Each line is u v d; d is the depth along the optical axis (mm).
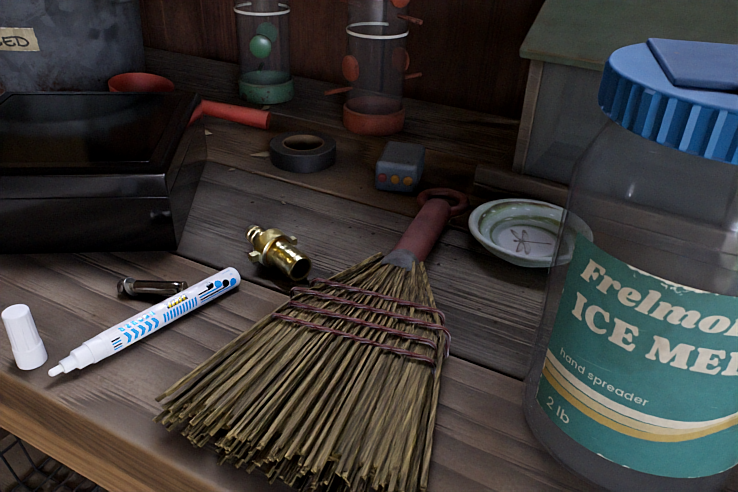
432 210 486
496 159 639
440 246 485
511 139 689
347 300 379
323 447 281
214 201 538
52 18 680
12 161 427
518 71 816
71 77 723
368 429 297
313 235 493
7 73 709
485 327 400
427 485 290
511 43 803
